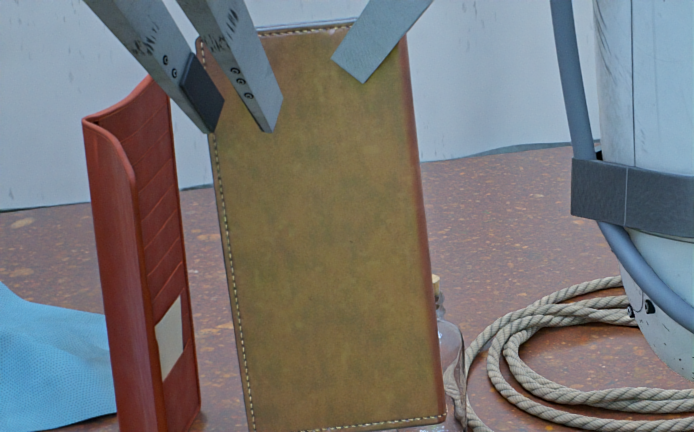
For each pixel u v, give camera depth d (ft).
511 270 3.888
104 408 3.164
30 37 4.176
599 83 1.532
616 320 3.567
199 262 3.942
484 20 4.614
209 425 3.139
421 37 4.542
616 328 3.568
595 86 4.817
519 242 4.063
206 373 3.357
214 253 3.999
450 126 4.663
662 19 1.412
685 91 1.417
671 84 1.423
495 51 4.677
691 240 1.460
